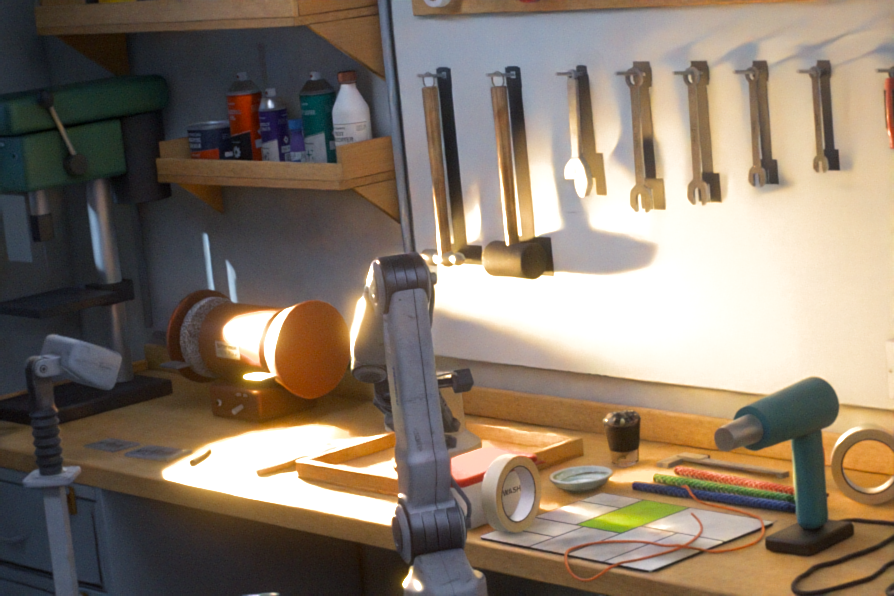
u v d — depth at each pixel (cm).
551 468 374.6
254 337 424.6
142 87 455.4
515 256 391.1
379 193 418.2
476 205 405.4
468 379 309.2
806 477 317.8
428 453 280.9
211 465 399.6
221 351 431.5
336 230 437.8
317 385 423.7
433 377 280.9
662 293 377.1
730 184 362.4
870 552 313.9
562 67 384.1
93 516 411.5
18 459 426.4
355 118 415.9
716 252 367.0
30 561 430.1
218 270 467.2
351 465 387.2
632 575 315.3
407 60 411.5
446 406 320.8
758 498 340.2
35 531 426.9
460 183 407.3
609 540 329.0
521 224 398.0
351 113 415.7
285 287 452.3
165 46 466.3
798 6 346.3
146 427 433.9
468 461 351.5
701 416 376.6
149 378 463.2
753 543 322.3
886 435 334.1
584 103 381.9
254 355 424.5
